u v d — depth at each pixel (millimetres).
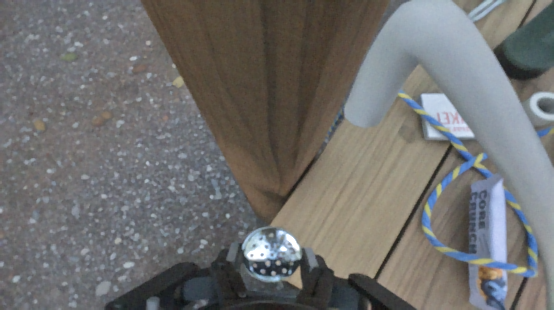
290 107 163
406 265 388
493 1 520
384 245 397
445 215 407
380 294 158
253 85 162
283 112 173
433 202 404
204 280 177
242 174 442
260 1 103
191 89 221
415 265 388
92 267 1157
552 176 51
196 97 232
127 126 1346
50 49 1493
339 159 436
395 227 404
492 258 339
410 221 408
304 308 97
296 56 120
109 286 1130
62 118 1367
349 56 170
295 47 115
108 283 1132
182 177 1264
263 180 397
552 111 439
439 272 384
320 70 127
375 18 169
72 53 1476
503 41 462
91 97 1399
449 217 406
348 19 115
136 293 146
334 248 397
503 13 511
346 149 441
